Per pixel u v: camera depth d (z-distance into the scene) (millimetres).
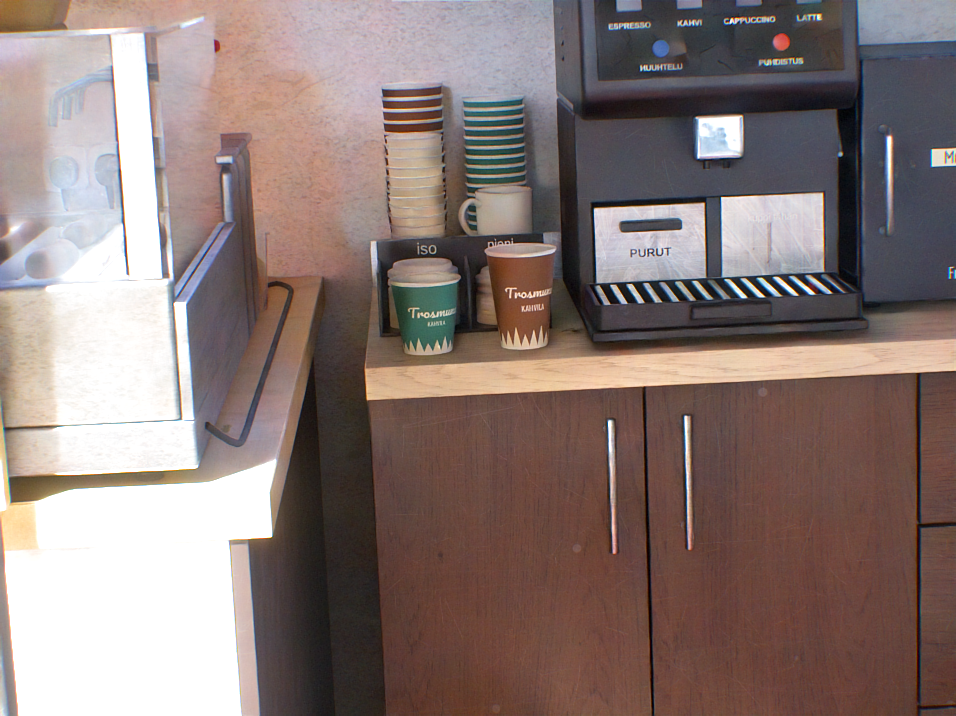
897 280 2668
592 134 2637
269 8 2999
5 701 835
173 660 1886
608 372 2489
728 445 2543
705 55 2485
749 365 2493
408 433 2526
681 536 2564
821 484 2557
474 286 2774
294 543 2471
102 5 2990
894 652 2603
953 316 2638
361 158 3047
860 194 2650
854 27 2492
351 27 3009
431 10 3008
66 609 1873
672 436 2538
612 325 2513
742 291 2678
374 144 3043
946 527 2573
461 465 2536
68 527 1854
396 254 2762
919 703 2622
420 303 2516
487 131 2905
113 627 1878
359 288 3085
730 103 2516
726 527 2563
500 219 2807
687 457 2499
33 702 1890
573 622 2581
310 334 2644
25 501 1851
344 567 3169
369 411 2520
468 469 2537
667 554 2568
